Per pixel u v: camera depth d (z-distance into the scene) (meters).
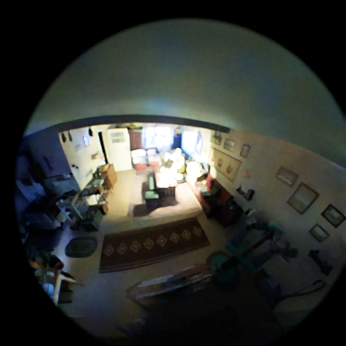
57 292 0.459
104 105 0.569
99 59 0.096
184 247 2.019
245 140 1.968
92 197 2.366
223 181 2.919
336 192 0.622
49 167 1.232
